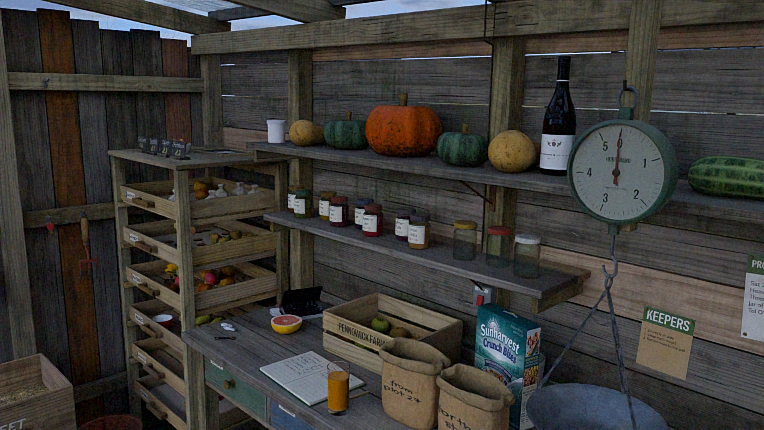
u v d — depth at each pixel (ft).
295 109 8.071
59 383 7.732
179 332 8.639
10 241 7.965
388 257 7.507
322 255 8.474
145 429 10.139
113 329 9.412
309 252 8.556
